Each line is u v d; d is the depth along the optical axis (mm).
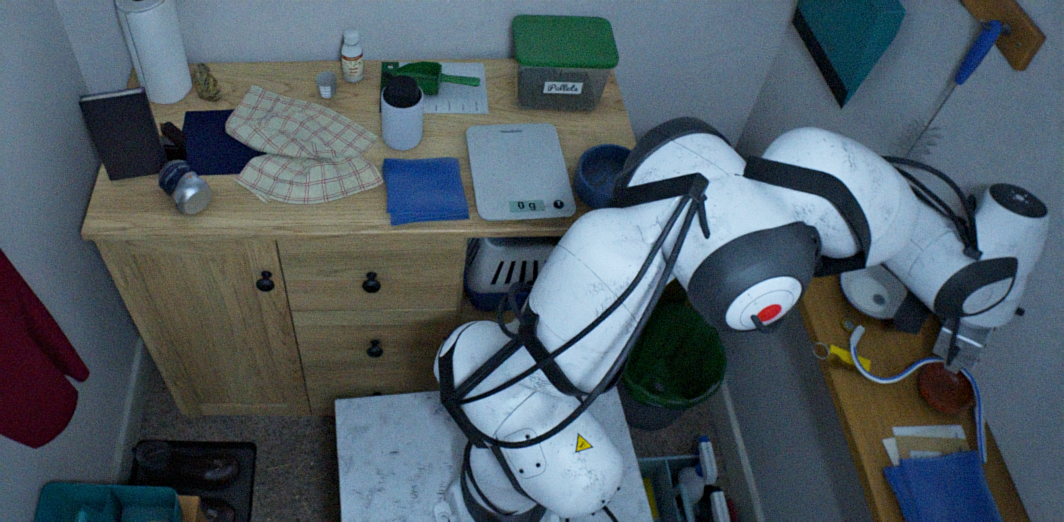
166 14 1410
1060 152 866
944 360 960
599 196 1314
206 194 1323
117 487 1305
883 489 927
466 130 1453
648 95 1730
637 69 1673
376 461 1161
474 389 840
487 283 1549
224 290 1480
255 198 1366
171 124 1382
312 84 1567
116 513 1320
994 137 987
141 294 1476
